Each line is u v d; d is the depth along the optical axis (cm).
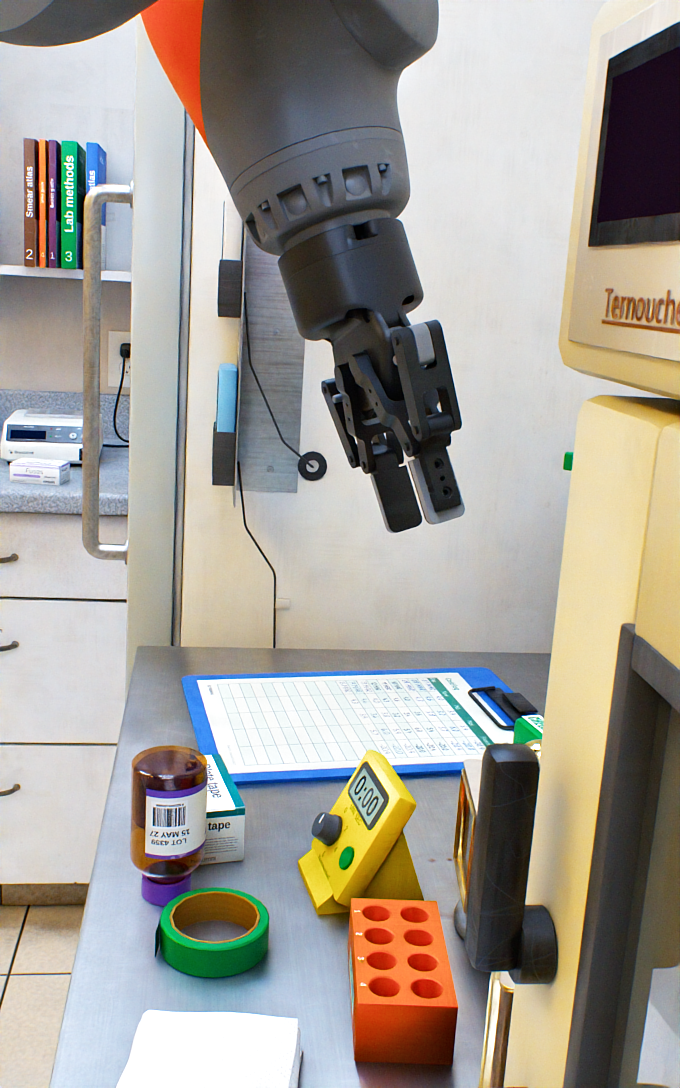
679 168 23.6
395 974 56.6
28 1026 185.6
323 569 119.0
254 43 55.7
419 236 111.7
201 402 113.3
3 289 239.6
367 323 58.7
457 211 111.6
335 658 112.9
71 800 204.5
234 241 102.0
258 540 117.4
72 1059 53.8
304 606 119.8
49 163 215.5
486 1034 48.5
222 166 60.4
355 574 119.5
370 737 93.1
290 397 114.0
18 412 221.1
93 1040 55.3
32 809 204.1
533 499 119.8
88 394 113.7
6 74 229.5
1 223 236.3
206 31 56.7
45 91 231.1
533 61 108.9
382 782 68.5
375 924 60.8
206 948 60.3
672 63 24.1
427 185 110.6
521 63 108.8
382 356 58.3
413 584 120.6
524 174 111.4
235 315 103.3
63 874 207.9
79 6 46.1
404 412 58.5
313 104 56.5
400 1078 53.9
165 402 112.8
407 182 60.2
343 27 55.3
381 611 120.9
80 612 196.2
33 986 195.9
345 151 56.9
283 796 82.3
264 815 79.3
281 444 115.0
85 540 117.4
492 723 97.7
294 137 56.7
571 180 112.1
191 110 60.5
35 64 229.6
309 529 117.8
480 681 108.0
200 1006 58.3
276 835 76.6
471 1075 54.4
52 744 202.3
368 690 103.7
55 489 188.3
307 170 56.9
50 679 198.5
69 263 220.1
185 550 116.9
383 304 58.3
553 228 113.0
